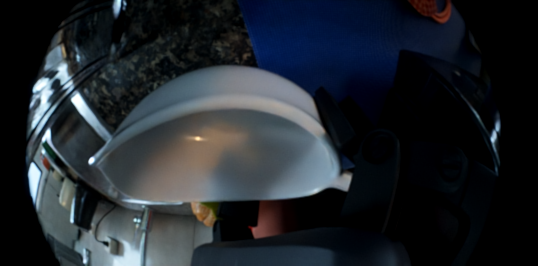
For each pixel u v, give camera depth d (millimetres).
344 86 95
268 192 99
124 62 62
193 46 69
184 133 107
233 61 81
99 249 295
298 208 182
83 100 65
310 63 81
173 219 391
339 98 103
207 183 100
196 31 62
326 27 62
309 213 255
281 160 111
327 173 74
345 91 98
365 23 55
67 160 158
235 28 65
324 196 288
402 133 71
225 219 93
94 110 81
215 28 63
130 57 62
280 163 111
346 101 55
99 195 350
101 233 371
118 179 65
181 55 72
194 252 60
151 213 337
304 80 91
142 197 72
